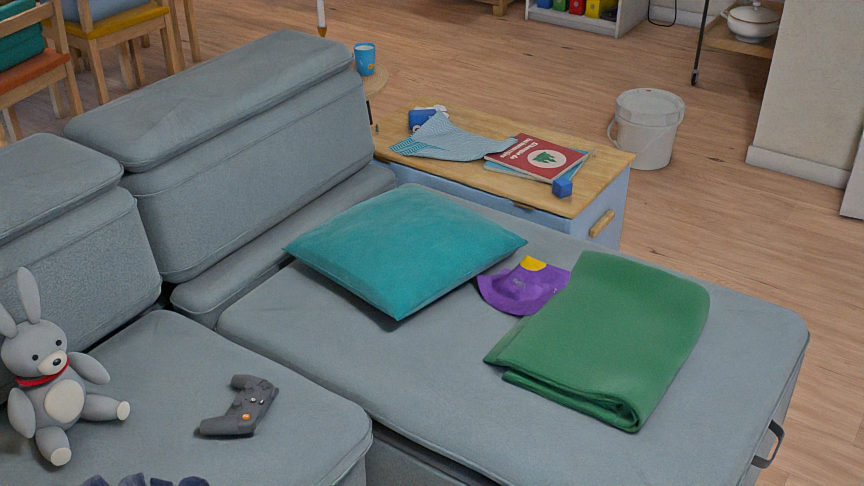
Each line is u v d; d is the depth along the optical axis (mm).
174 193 1934
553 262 2121
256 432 1654
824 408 2294
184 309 2016
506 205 2392
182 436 1636
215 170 2019
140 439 1630
